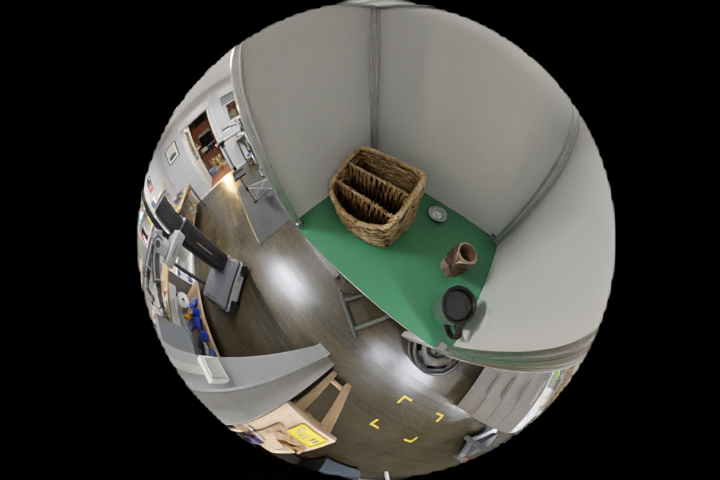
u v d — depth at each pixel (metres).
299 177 0.562
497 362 0.160
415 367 0.921
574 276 0.102
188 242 0.585
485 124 0.352
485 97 0.275
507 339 0.205
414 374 0.888
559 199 0.215
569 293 0.101
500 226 0.575
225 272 1.018
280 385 0.332
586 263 0.075
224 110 1.383
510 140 0.323
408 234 0.646
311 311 1.157
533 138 0.247
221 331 0.893
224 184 2.340
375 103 0.547
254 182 2.197
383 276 0.548
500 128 0.322
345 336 1.062
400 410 0.702
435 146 0.563
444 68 0.273
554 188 0.251
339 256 0.588
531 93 0.129
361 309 1.188
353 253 0.596
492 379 0.624
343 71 0.346
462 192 0.627
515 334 0.192
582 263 0.087
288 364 0.463
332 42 0.203
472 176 0.538
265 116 0.294
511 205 0.476
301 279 1.307
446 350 0.374
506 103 0.237
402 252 0.600
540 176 0.306
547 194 0.295
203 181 1.971
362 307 1.197
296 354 0.595
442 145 0.538
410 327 0.450
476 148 0.444
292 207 0.624
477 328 0.356
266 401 0.202
